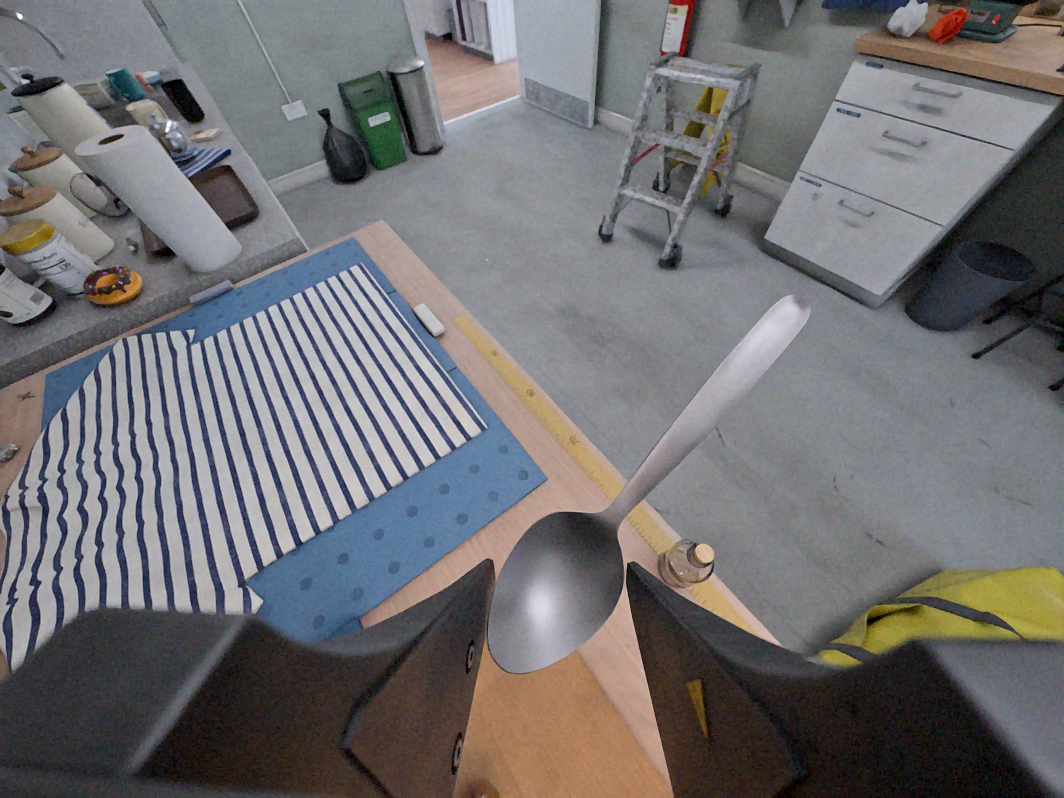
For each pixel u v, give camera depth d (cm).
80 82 143.7
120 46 162.4
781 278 189.8
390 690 5.9
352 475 48.1
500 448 49.0
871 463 133.7
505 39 402.5
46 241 67.1
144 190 62.4
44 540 46.4
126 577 43.0
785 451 138.8
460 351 59.7
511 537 43.1
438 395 53.9
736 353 15.2
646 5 230.1
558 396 160.4
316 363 59.5
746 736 5.4
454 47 464.4
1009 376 148.6
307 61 243.8
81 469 51.7
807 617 109.8
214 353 62.7
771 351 15.1
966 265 143.1
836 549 119.2
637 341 174.0
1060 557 112.6
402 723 6.3
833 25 169.2
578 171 266.0
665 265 197.9
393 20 255.4
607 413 153.8
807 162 159.8
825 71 180.0
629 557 41.0
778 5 180.8
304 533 44.5
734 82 147.2
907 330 165.4
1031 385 145.6
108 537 45.8
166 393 58.5
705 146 165.3
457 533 43.4
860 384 152.0
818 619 109.3
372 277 70.3
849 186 152.3
